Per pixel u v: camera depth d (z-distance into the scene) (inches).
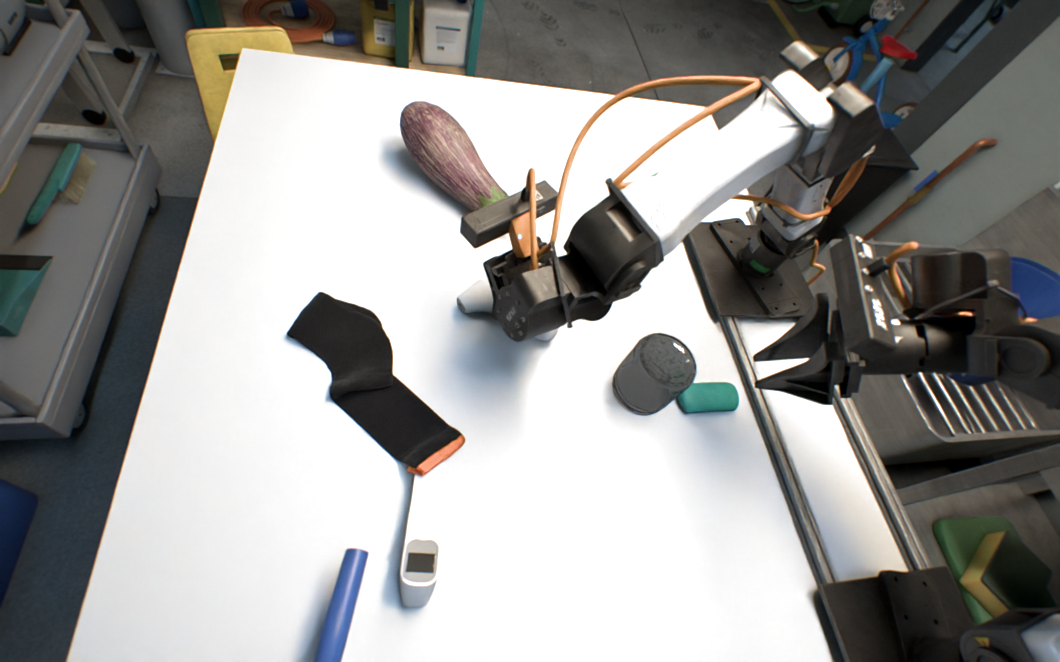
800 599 23.57
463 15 71.21
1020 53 57.80
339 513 21.24
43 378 40.16
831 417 29.55
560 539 22.63
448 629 19.92
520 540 22.24
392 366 24.82
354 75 36.35
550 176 35.25
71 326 42.73
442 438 23.24
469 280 29.04
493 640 20.06
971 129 62.76
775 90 16.89
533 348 27.58
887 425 50.40
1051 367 15.76
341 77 35.93
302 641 18.73
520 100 39.11
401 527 21.48
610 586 22.06
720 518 24.80
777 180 24.09
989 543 48.63
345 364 24.62
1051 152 55.00
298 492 21.32
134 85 67.09
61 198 48.02
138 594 18.41
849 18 128.70
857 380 20.28
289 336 24.76
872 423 52.09
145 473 20.46
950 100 64.96
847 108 16.13
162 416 21.72
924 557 25.21
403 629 19.60
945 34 120.55
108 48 71.17
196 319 24.30
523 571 21.61
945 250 62.30
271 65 34.98
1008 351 16.56
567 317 19.21
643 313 30.58
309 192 29.86
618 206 18.39
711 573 23.30
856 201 72.24
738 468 26.46
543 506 23.24
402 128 30.33
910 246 16.87
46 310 42.97
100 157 52.26
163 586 18.69
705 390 27.53
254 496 20.88
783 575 23.99
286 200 29.19
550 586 21.54
